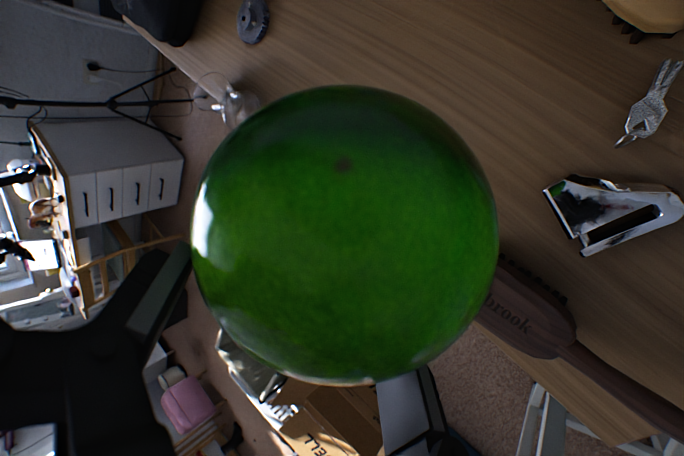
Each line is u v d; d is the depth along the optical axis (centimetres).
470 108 25.2
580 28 19.3
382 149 6.1
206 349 270.4
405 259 5.9
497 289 23.7
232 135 7.4
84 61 167.7
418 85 27.1
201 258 7.0
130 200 188.6
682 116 17.8
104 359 5.4
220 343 154.2
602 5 18.4
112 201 174.6
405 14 25.8
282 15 33.0
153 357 305.1
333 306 6.0
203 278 7.2
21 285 228.0
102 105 148.5
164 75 196.4
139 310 6.7
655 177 19.2
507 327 24.0
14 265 224.5
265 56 36.1
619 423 24.4
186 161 205.2
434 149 6.6
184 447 288.3
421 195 6.1
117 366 5.5
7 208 187.0
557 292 24.8
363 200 5.8
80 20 150.7
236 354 159.3
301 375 7.5
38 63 155.2
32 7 142.4
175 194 215.1
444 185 6.4
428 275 6.2
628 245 21.1
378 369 7.1
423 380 10.7
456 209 6.4
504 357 114.9
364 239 5.8
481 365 121.5
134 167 176.0
